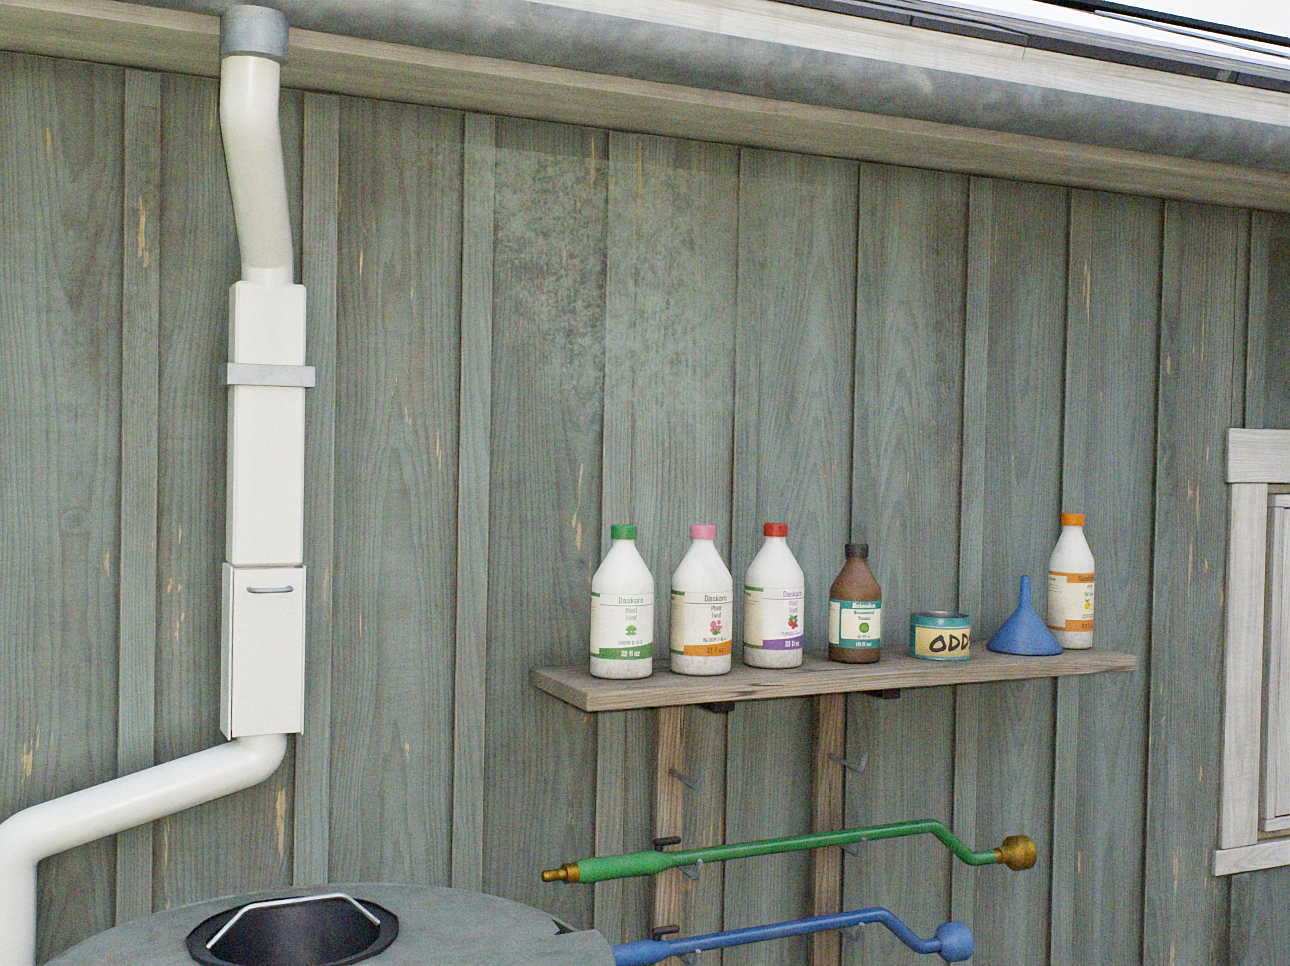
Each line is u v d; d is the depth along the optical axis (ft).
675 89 5.506
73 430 5.145
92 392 5.170
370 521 5.645
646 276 6.160
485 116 5.779
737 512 6.374
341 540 5.595
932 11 6.384
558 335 5.984
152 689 5.270
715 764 6.396
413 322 5.698
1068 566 6.743
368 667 5.661
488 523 5.846
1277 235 7.906
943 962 7.018
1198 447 7.691
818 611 6.619
